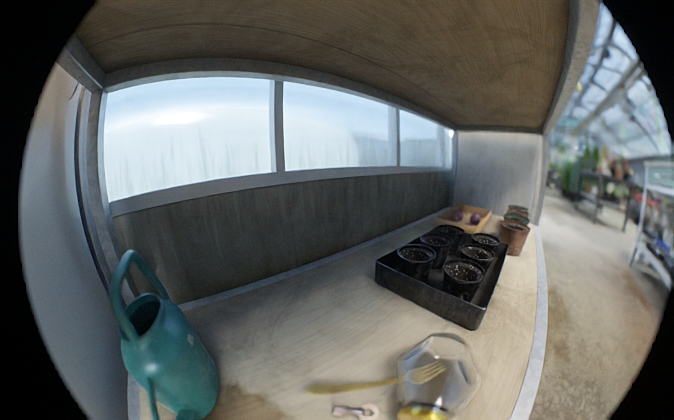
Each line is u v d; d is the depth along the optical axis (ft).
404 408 0.444
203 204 1.379
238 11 0.482
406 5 0.545
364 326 1.046
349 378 0.706
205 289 1.474
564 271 2.018
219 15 0.459
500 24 0.466
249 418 0.441
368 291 1.383
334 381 0.690
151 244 1.089
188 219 1.307
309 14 0.630
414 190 3.467
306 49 0.990
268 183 1.755
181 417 0.244
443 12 0.538
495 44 0.658
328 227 2.334
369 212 2.761
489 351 0.711
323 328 1.033
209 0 0.331
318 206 2.180
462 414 0.428
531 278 1.215
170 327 0.448
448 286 1.095
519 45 0.558
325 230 2.310
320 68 1.305
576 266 2.003
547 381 0.646
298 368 0.751
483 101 1.720
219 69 0.872
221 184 1.462
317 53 1.059
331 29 0.785
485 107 1.911
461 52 0.878
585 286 1.445
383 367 0.758
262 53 0.945
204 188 1.366
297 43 0.901
